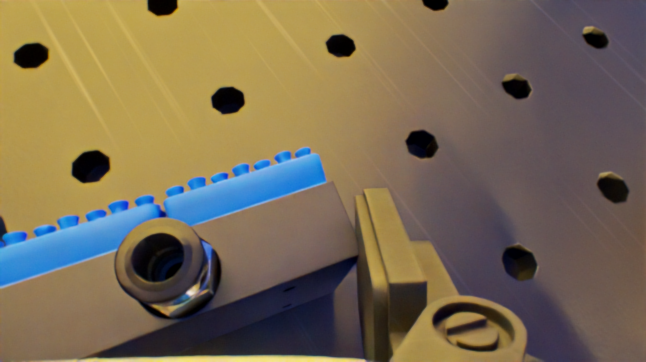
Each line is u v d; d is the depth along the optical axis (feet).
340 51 0.606
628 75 0.597
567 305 0.458
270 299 0.316
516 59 0.587
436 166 0.508
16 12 0.533
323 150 0.501
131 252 0.225
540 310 0.452
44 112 0.483
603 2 0.651
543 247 0.481
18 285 0.257
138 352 0.306
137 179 0.463
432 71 0.564
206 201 0.291
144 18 0.549
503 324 0.172
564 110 0.561
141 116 0.494
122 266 0.223
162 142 0.484
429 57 0.573
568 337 0.444
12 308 0.251
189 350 0.402
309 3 0.589
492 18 0.613
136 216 0.282
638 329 0.455
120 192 0.456
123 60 0.521
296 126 0.510
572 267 0.475
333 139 0.508
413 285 0.183
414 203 0.486
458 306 0.181
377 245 0.224
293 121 0.512
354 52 0.563
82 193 0.451
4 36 0.517
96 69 0.512
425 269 0.241
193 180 0.298
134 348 0.283
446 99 0.548
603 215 0.505
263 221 0.288
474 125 0.537
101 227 0.277
